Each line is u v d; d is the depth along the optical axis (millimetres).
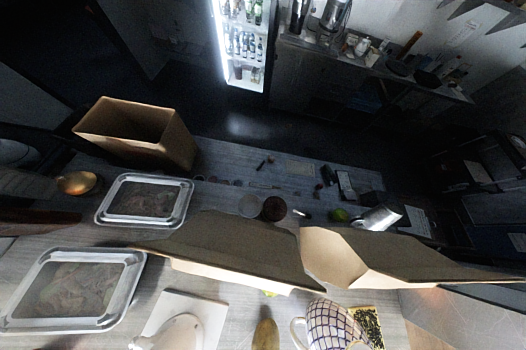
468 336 283
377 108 1887
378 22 1466
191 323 297
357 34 1548
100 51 2033
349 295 394
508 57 1602
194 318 301
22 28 1942
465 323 290
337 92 1703
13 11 2043
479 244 1565
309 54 1363
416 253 225
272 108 2208
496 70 1725
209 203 427
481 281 148
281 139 1977
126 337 287
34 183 428
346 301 386
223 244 171
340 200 762
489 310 264
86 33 2134
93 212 364
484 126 1834
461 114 2072
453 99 1619
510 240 1381
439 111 2316
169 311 305
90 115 447
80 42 2034
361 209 517
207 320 310
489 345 259
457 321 300
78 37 2068
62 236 333
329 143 2120
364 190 821
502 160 1654
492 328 258
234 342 313
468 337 283
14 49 1775
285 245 205
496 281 152
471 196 1846
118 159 605
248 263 138
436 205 2001
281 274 130
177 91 1989
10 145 524
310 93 1755
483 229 1557
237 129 1905
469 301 289
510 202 1557
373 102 1862
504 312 249
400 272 160
